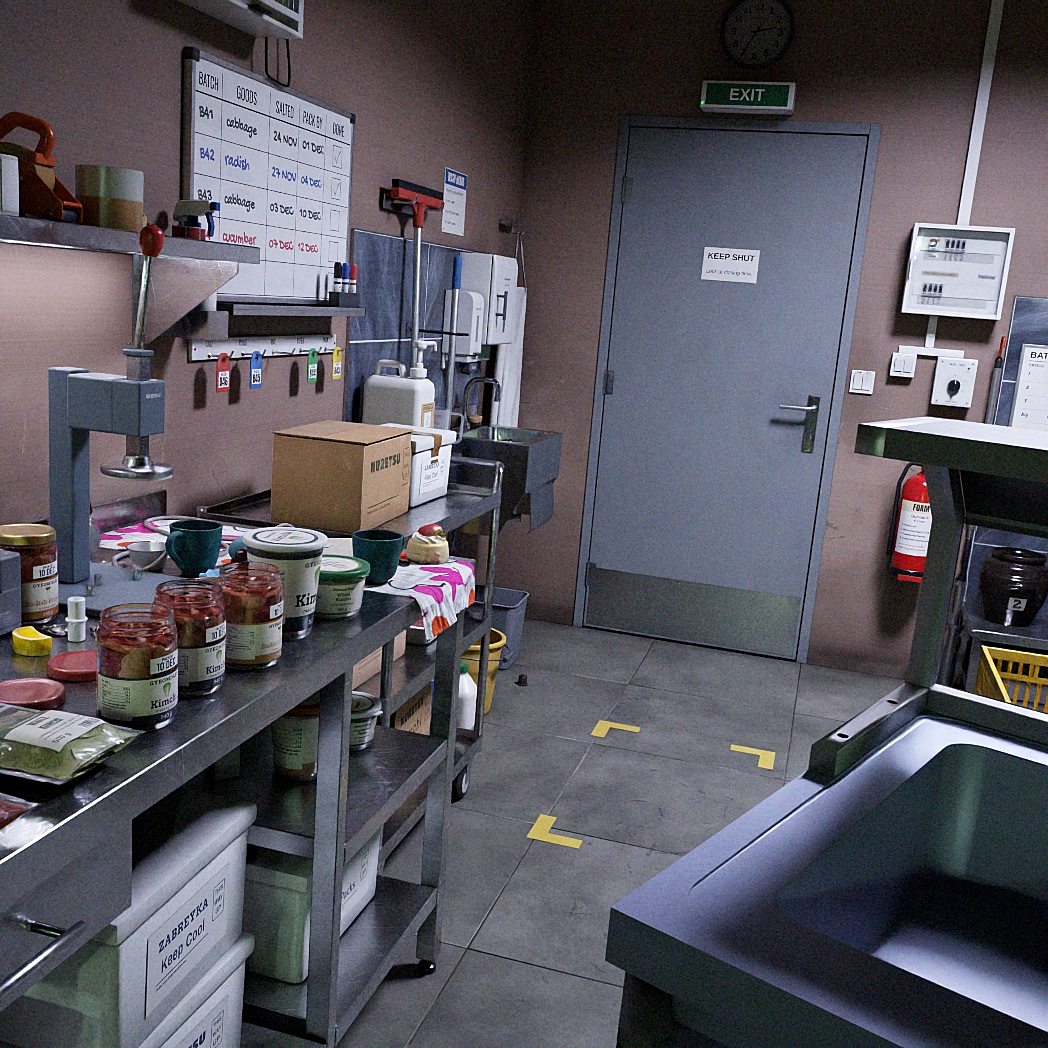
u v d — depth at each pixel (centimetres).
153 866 139.0
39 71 180.4
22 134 178.7
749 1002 79.6
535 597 470.4
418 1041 202.2
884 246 406.0
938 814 129.0
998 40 383.5
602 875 266.1
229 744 125.9
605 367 443.4
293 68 257.9
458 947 232.2
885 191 402.5
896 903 122.8
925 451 104.6
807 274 415.6
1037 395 398.2
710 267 425.2
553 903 252.0
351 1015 180.2
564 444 454.6
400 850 270.1
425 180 343.9
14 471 187.3
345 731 161.2
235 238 240.7
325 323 291.3
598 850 278.1
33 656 138.9
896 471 418.9
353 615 166.9
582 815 296.3
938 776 126.8
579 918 246.8
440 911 220.7
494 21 384.4
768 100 398.2
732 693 400.7
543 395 453.5
